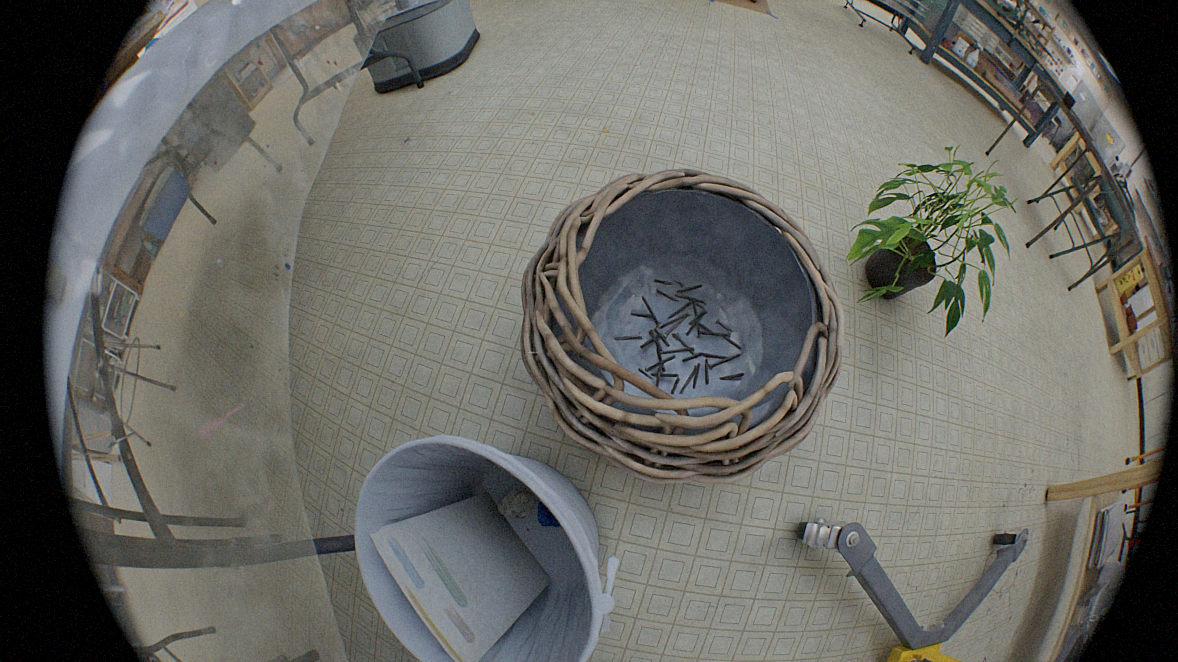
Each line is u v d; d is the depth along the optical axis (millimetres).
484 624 342
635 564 556
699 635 500
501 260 764
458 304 730
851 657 439
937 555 498
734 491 597
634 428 436
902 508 555
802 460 610
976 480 548
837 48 1251
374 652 456
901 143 963
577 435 465
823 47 1230
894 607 398
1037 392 606
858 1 1944
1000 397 617
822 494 584
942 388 642
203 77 78
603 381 433
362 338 707
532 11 1301
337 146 977
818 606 501
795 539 557
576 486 607
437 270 760
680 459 429
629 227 665
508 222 799
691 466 436
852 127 964
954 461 575
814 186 843
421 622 297
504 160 874
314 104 1162
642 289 712
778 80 1044
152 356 696
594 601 277
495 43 1164
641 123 918
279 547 263
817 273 465
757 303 667
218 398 646
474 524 493
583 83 1002
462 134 927
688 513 586
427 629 290
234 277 799
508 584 444
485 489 595
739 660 473
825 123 958
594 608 274
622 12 1258
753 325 667
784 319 615
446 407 655
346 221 833
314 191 898
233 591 434
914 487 568
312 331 716
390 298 740
